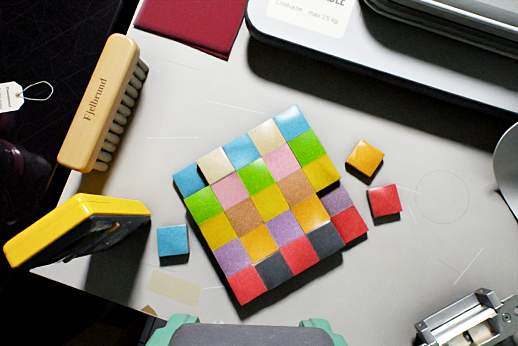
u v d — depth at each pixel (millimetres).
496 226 389
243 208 373
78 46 425
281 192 375
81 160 345
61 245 253
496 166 372
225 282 384
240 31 412
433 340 345
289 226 371
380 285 383
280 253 368
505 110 360
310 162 378
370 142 399
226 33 409
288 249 368
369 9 370
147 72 408
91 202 261
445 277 383
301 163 377
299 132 380
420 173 395
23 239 250
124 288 384
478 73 363
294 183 375
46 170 410
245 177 376
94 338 1032
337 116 402
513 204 388
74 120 350
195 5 412
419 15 346
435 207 391
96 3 430
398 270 384
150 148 399
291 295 382
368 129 400
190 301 381
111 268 386
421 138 399
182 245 377
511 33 330
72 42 425
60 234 249
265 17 370
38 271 386
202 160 377
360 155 387
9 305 438
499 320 346
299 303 381
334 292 382
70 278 385
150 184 395
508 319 346
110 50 356
